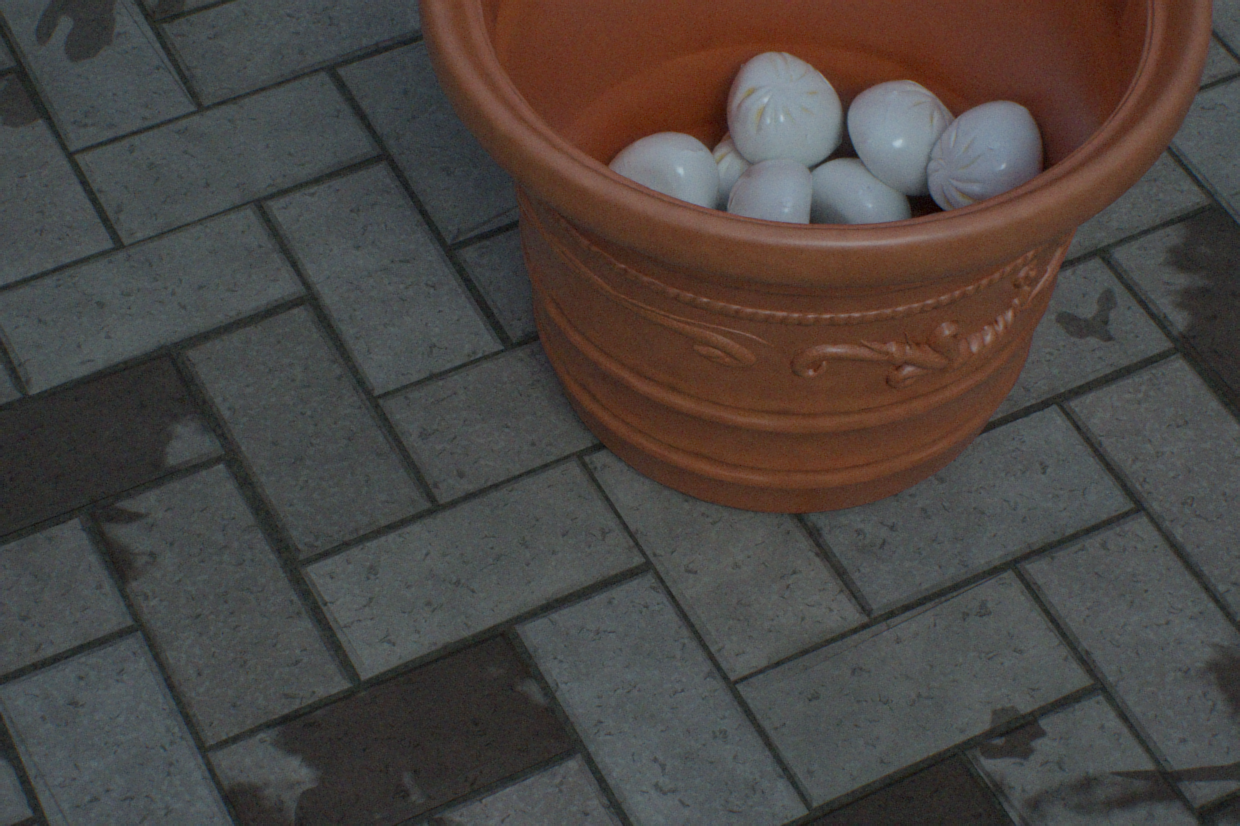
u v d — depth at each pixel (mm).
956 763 1749
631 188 1561
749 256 1546
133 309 1987
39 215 2045
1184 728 1770
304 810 1718
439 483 1888
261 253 2024
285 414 1926
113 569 1841
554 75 1885
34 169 2076
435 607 1820
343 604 1821
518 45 1804
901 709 1775
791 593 1833
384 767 1740
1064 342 1981
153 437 1910
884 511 1880
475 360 1965
